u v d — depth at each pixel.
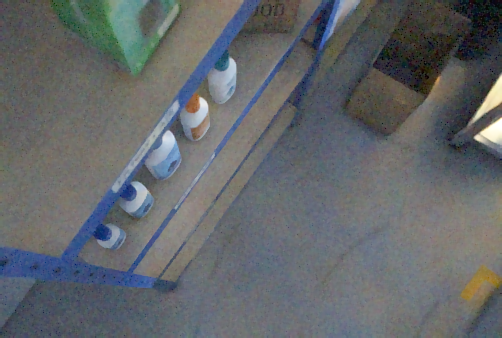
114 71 0.625
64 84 0.629
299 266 1.973
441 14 1.626
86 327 2.013
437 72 1.685
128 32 0.537
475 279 1.931
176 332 1.991
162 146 0.870
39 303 2.027
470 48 1.870
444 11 1.606
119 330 2.005
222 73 0.907
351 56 1.991
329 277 1.964
